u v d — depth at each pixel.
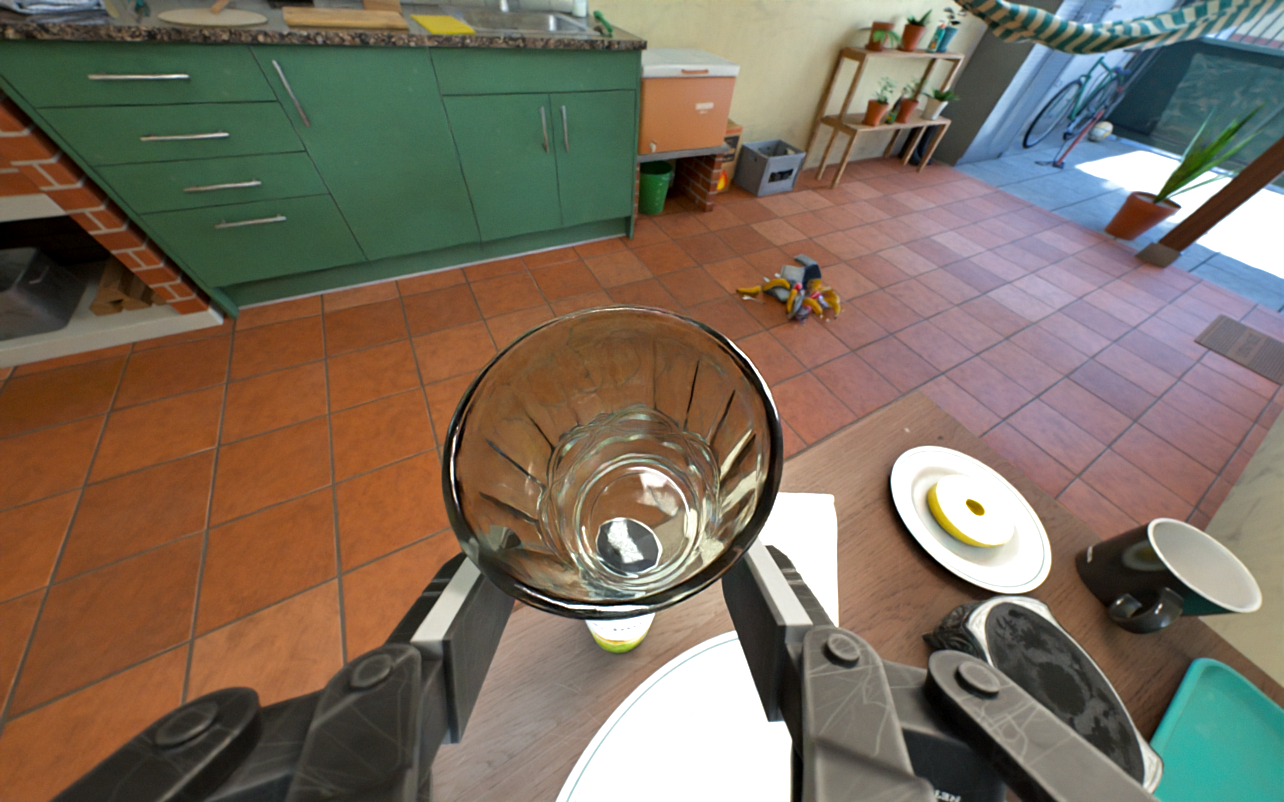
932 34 3.043
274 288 1.626
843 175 3.351
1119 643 0.417
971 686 0.056
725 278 2.133
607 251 2.191
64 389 1.301
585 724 0.331
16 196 1.093
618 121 1.782
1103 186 3.883
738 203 2.773
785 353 1.782
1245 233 3.418
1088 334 2.134
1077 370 1.916
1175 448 1.642
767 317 1.943
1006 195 3.436
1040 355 1.967
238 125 1.218
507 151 1.643
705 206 2.587
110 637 0.903
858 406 1.613
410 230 1.671
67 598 0.942
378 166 1.463
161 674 0.871
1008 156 4.244
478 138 1.559
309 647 0.927
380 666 0.056
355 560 1.058
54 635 0.895
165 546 1.034
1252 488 1.437
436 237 1.744
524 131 1.622
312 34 1.140
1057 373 1.886
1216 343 2.195
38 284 1.339
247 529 1.081
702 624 0.389
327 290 1.730
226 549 1.044
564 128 1.653
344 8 1.348
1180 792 0.339
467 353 1.586
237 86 1.163
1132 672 0.400
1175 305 2.446
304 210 1.446
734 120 2.709
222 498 1.127
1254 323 2.400
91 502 1.086
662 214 2.546
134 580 0.978
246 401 1.341
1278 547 1.091
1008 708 0.054
